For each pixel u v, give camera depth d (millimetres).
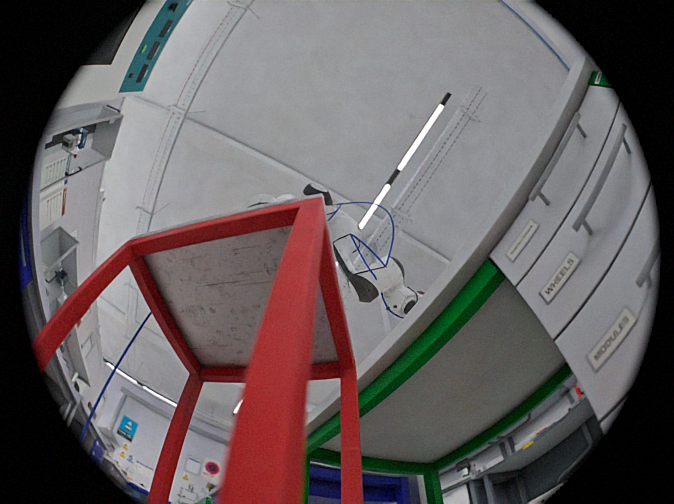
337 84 2680
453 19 2220
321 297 531
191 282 518
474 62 2473
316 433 757
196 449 4902
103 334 4450
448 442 872
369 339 4240
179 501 3282
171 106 2304
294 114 2829
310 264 263
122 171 2995
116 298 3974
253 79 2620
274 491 89
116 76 583
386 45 2453
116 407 4362
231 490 88
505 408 784
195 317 559
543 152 410
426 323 579
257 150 3002
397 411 734
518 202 457
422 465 947
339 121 2873
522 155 2963
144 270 490
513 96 2620
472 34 2292
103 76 516
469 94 2322
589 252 283
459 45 2387
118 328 4318
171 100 2641
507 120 2774
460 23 2237
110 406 4258
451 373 661
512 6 1885
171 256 492
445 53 2455
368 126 2897
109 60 498
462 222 3397
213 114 2778
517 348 634
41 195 917
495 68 2476
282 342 177
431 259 3380
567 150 373
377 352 644
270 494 88
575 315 275
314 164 3091
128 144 2834
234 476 95
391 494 979
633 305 184
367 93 2726
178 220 3357
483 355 636
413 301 926
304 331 196
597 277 256
